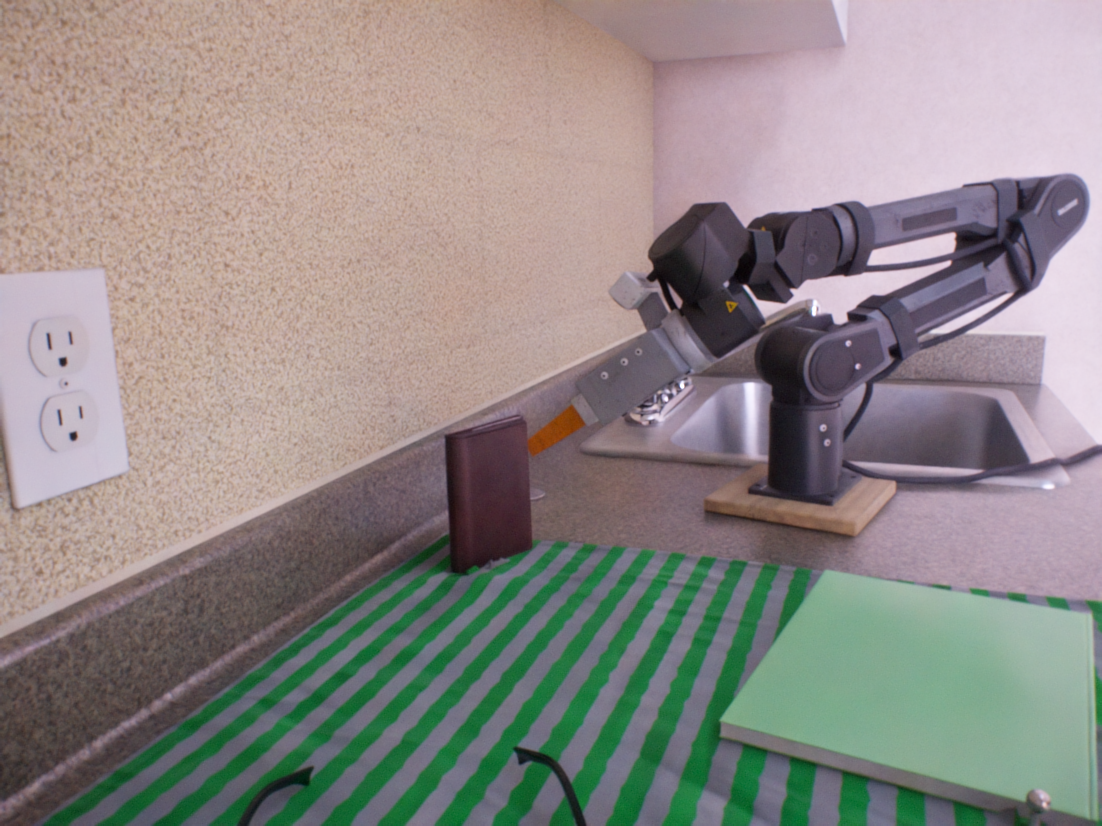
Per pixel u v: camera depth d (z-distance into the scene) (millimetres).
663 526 792
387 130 742
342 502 672
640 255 1502
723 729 465
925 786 417
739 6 1124
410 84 772
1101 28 1287
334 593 661
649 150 1521
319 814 414
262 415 612
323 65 655
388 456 750
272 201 610
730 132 1494
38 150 442
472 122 888
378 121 729
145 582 499
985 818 399
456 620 612
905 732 449
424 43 791
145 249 508
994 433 1246
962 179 1389
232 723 491
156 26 507
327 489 662
